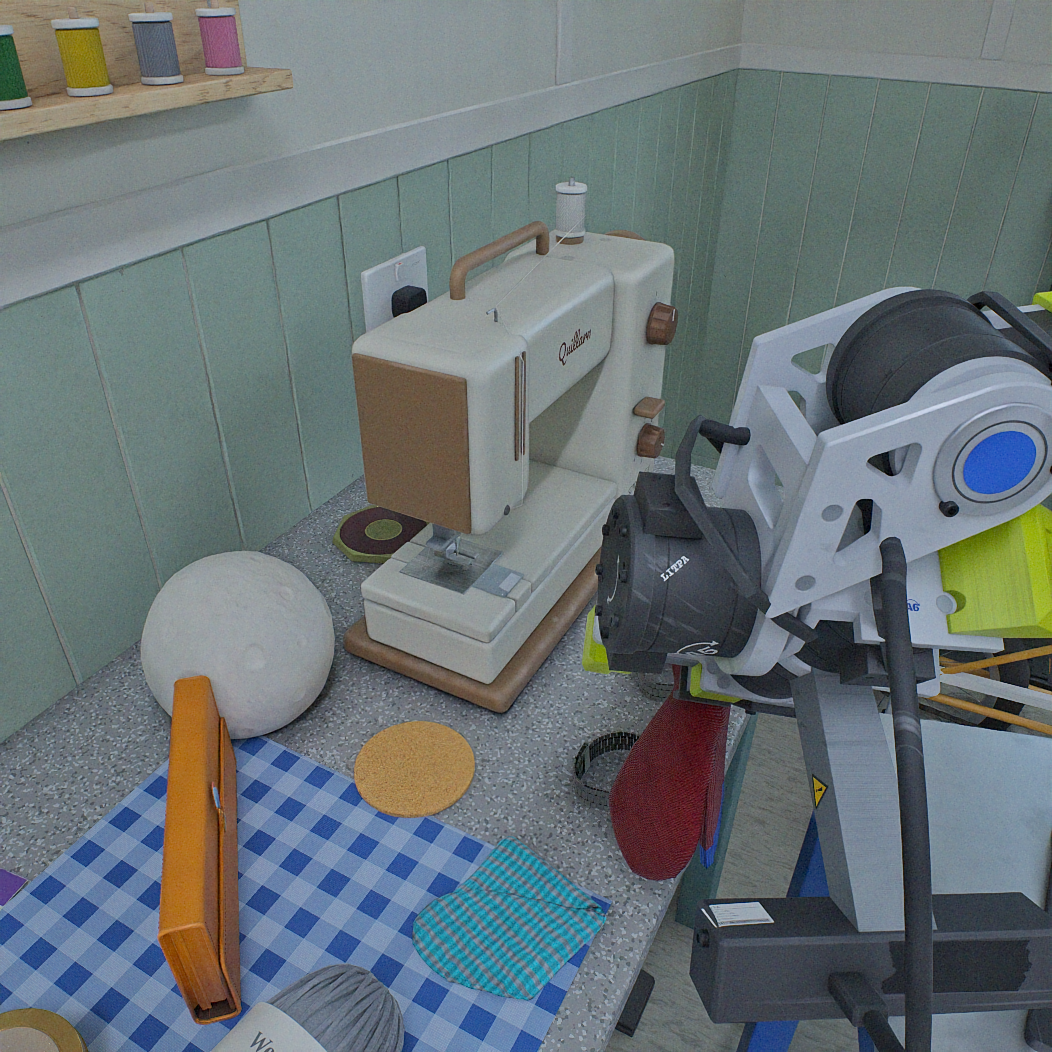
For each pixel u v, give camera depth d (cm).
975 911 29.1
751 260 203.6
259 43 70.0
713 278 210.1
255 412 81.1
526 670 69.1
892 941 27.3
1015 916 28.9
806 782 154.7
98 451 66.5
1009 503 24.8
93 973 50.4
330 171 80.8
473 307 62.5
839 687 32.2
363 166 84.8
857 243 190.4
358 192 85.6
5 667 64.1
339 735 66.5
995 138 168.3
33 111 49.2
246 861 57.0
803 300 202.4
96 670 72.1
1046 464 24.1
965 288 184.3
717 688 38.1
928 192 178.7
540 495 79.5
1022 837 55.8
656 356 81.8
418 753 64.4
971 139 170.4
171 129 64.9
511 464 61.6
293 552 86.6
